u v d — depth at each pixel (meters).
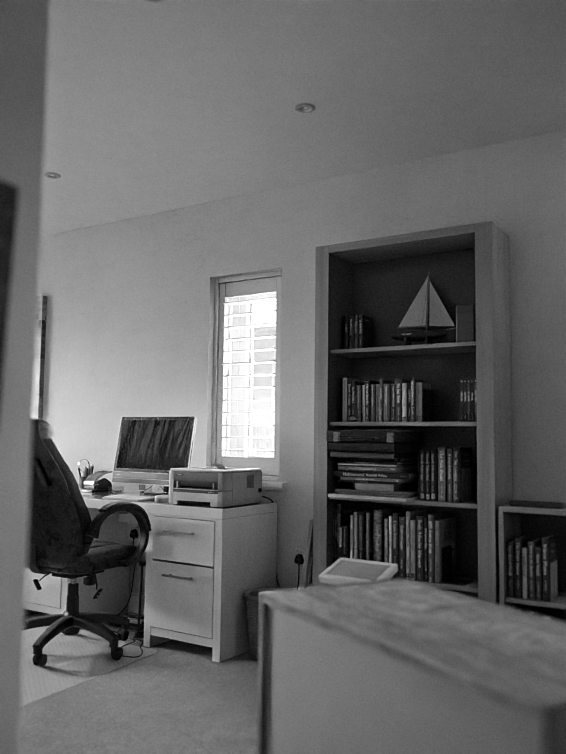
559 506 2.964
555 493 3.233
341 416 3.664
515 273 3.404
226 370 4.487
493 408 3.114
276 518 3.964
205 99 3.078
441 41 2.607
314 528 3.531
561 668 1.279
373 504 3.666
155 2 2.394
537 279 3.348
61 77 2.905
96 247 4.928
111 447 4.708
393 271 3.708
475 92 2.986
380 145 3.538
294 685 1.719
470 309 3.235
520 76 2.850
